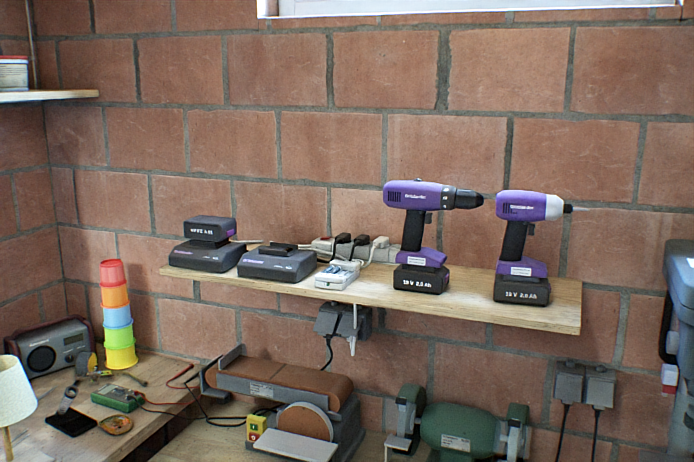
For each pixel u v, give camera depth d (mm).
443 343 1611
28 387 1353
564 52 1337
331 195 1628
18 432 1551
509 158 1435
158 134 1787
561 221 1425
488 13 1375
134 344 1935
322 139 1598
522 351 1537
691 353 1070
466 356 1594
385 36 1474
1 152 1800
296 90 1593
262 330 1816
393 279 1358
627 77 1303
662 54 1269
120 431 1550
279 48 1583
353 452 1623
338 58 1532
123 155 1853
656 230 1354
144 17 1710
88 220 1968
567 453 1555
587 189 1387
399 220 1574
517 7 1455
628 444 1492
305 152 1625
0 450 1471
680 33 1248
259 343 1831
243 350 1766
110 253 1967
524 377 1549
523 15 1349
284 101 1613
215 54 1657
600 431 1510
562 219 1425
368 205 1595
